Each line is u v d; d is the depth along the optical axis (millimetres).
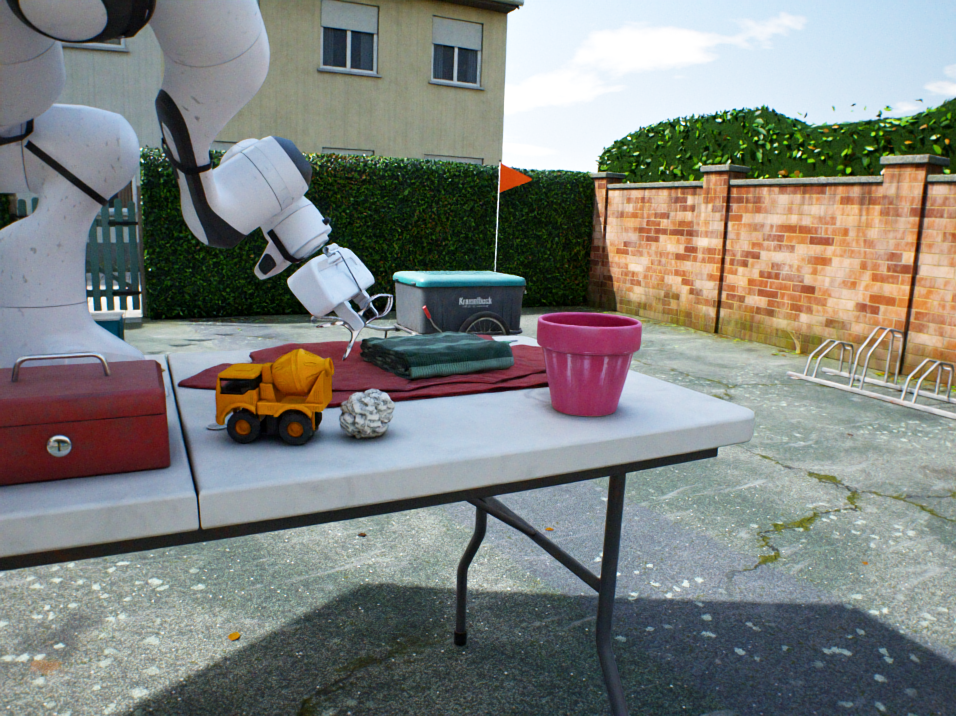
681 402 1014
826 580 1942
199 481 654
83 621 1614
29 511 567
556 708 1397
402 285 4689
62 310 815
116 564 1895
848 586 1908
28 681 1384
